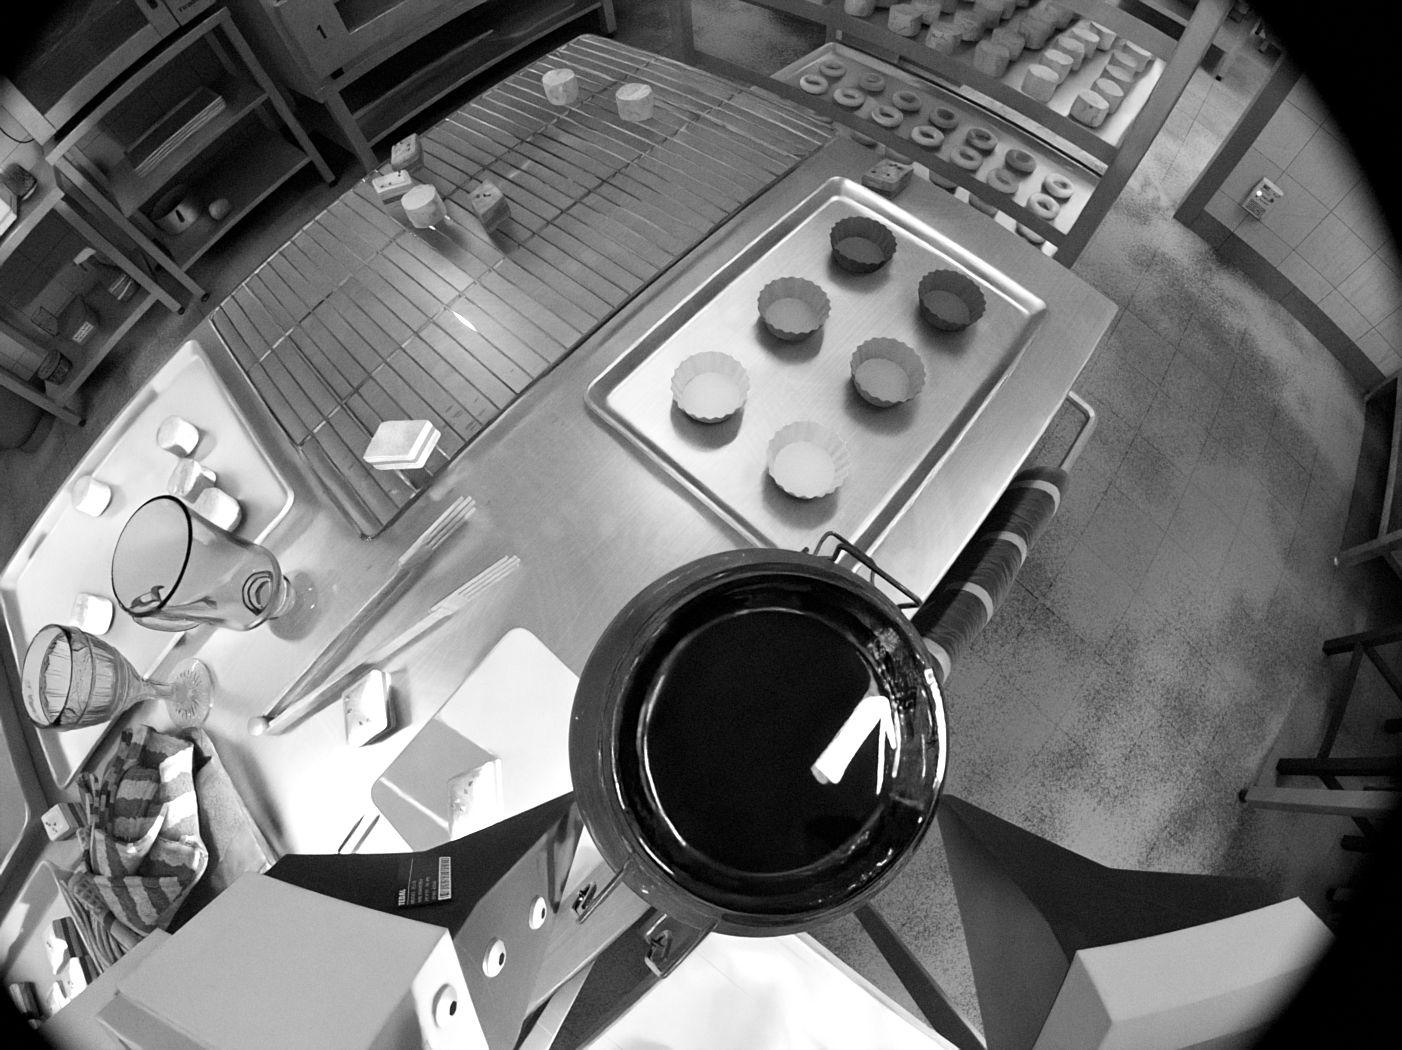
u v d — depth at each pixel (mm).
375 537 408
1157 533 1167
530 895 90
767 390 430
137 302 1616
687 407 428
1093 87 450
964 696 1117
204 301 1768
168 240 1697
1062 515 1211
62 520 480
